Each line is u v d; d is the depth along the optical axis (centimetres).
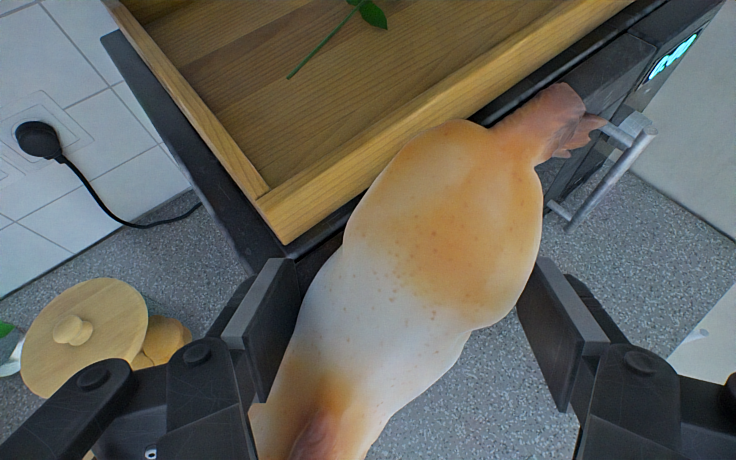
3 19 34.3
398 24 31.0
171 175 57.2
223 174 25.5
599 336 7.6
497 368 43.9
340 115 26.2
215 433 5.5
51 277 54.4
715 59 40.8
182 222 57.6
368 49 29.7
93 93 43.0
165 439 5.5
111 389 6.9
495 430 40.8
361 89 27.4
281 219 20.1
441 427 41.3
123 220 55.2
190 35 32.4
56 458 5.8
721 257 48.6
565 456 39.1
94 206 52.7
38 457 5.8
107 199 53.2
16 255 50.4
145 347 44.0
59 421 6.4
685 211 52.2
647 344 44.0
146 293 52.0
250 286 10.7
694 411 6.4
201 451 5.2
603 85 27.3
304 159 24.4
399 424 41.7
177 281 52.6
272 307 9.7
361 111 26.2
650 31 29.9
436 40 29.6
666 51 31.3
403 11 31.9
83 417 6.4
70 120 43.3
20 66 37.4
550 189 40.7
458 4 31.8
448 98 22.8
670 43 30.3
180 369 7.3
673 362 73.3
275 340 9.9
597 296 47.2
